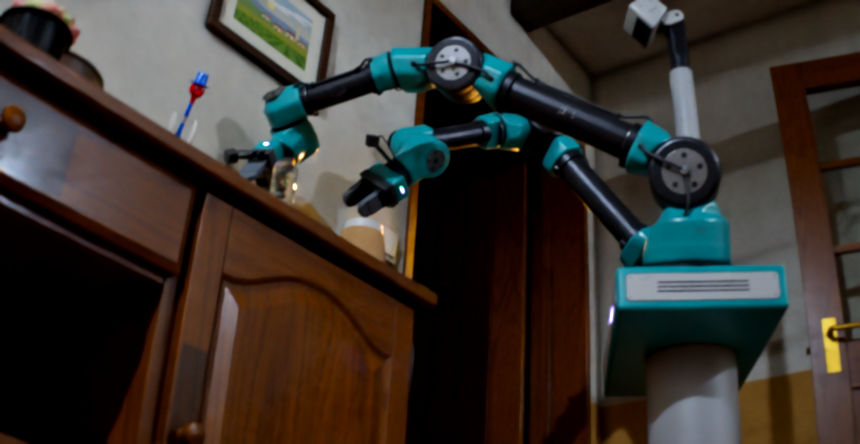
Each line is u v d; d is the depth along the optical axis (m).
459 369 3.168
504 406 2.985
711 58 3.266
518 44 3.098
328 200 2.060
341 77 1.762
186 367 1.132
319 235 1.382
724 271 1.453
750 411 2.631
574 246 3.147
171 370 1.119
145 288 1.200
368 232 1.594
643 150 1.543
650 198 3.182
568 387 2.923
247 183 1.278
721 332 1.514
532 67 3.145
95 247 1.084
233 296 1.237
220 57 1.874
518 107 1.656
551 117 1.632
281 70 2.000
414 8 2.581
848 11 2.974
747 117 3.069
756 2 3.111
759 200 2.911
